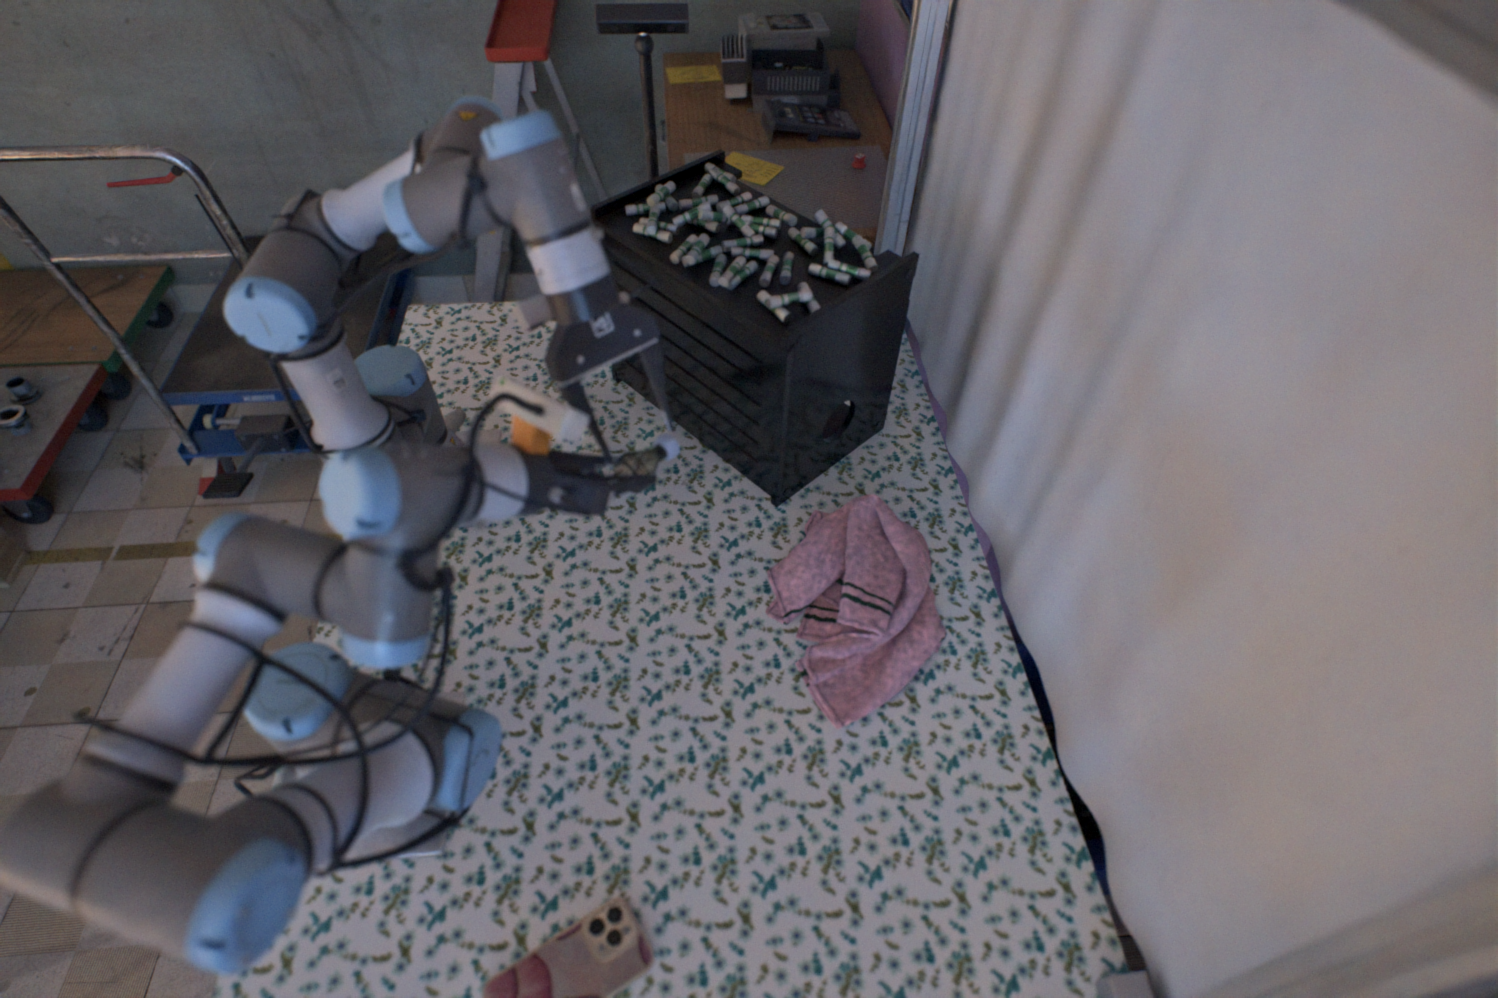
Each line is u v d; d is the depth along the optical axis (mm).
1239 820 629
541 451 685
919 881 840
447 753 708
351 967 780
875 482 1195
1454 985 402
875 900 827
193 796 1669
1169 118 671
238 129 2277
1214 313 627
